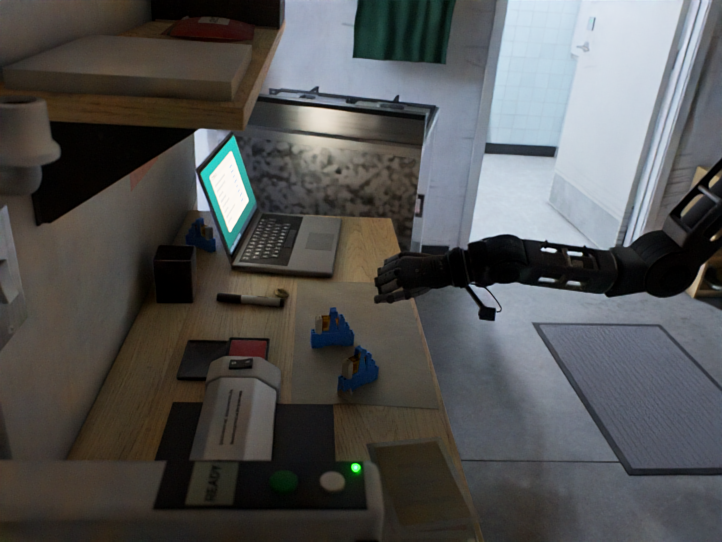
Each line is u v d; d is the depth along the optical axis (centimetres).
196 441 79.8
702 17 277.1
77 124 69.6
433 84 282.0
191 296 123.7
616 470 196.1
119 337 109.3
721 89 291.3
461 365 241.5
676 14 288.8
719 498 188.7
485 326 269.0
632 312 289.7
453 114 288.6
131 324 116.6
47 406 79.1
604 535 173.0
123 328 111.5
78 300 88.6
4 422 63.0
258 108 181.8
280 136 180.5
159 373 103.6
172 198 148.4
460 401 221.5
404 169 177.4
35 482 41.2
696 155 305.1
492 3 268.4
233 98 64.6
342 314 112.9
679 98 292.0
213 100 62.9
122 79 61.3
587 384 235.3
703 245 95.3
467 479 188.1
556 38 480.7
